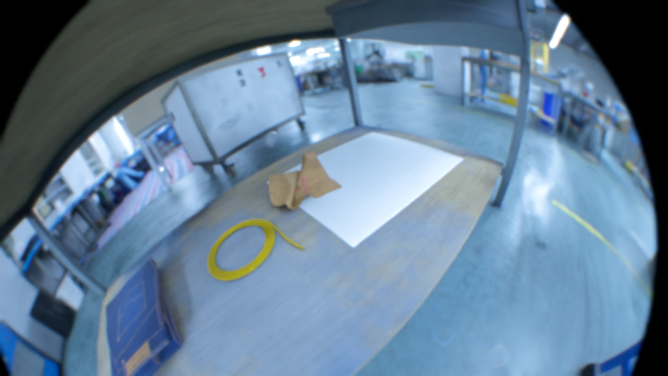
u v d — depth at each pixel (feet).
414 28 0.719
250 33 1.306
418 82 16.039
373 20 0.748
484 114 5.441
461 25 0.460
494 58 10.336
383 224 1.517
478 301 1.476
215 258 1.700
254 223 1.891
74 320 2.596
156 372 0.997
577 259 1.162
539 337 0.983
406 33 0.888
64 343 2.039
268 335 1.112
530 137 3.649
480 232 1.969
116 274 3.323
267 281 1.395
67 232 4.876
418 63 17.323
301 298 1.244
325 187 1.988
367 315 1.073
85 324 2.389
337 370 0.901
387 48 23.812
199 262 1.720
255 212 2.045
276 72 4.468
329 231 1.596
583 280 0.974
